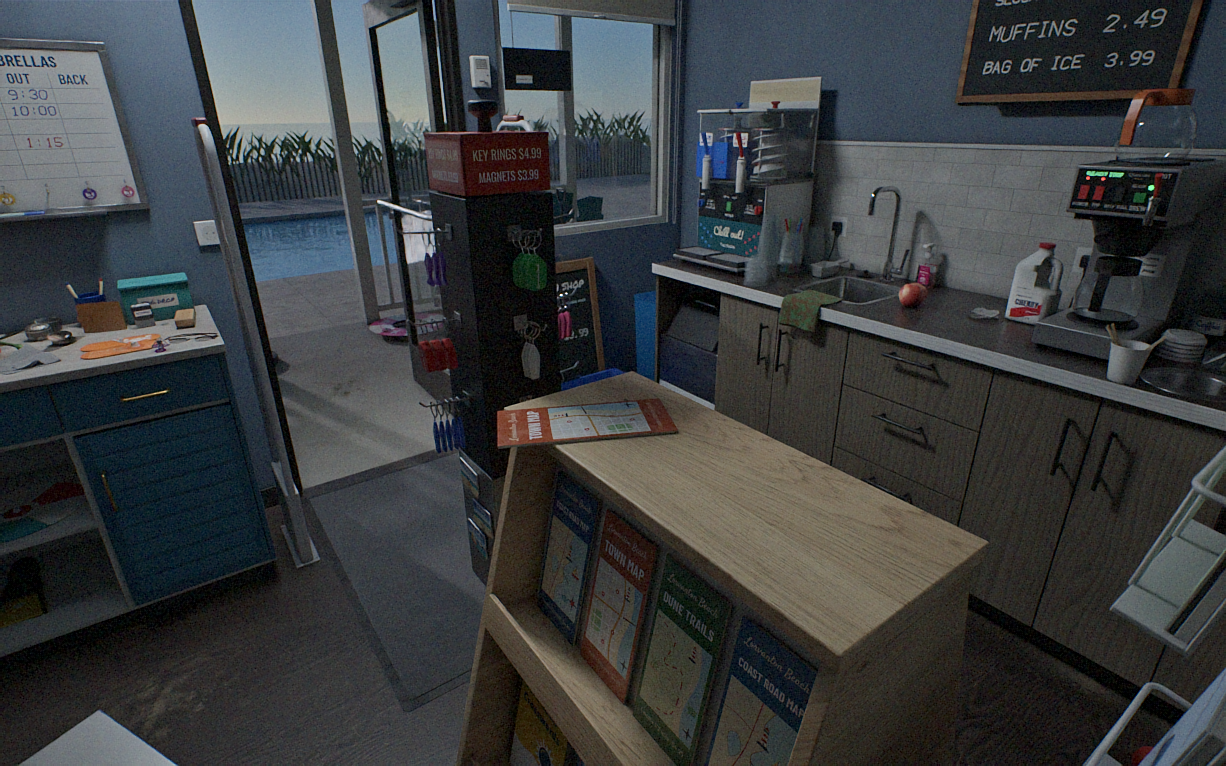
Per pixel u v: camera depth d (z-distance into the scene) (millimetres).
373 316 5101
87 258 2099
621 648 814
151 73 2054
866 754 587
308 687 1829
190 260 2268
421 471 2934
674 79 3251
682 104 3328
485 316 1001
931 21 2265
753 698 642
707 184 2741
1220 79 1711
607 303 3433
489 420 1064
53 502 1977
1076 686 1801
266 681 1851
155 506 1945
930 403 1968
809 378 2330
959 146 2268
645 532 784
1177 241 1690
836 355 2211
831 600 526
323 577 2271
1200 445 1455
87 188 2016
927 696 642
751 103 2872
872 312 2124
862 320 2068
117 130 2038
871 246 2639
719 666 691
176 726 1716
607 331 3492
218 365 1931
